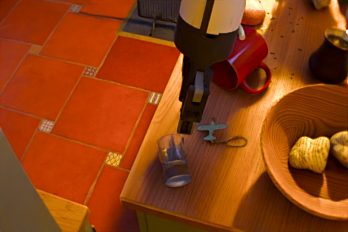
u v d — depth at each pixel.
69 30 2.033
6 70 1.890
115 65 1.896
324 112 0.729
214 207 0.676
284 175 0.665
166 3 2.129
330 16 0.941
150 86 1.825
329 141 0.691
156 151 0.736
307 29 0.912
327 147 0.679
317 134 0.736
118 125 1.712
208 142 0.746
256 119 0.773
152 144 0.744
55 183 1.562
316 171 0.668
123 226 1.467
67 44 1.977
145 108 1.759
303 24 0.921
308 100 0.723
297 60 0.857
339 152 0.667
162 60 1.910
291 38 0.894
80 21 2.069
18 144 1.659
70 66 1.896
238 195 0.687
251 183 0.700
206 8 0.476
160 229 0.789
